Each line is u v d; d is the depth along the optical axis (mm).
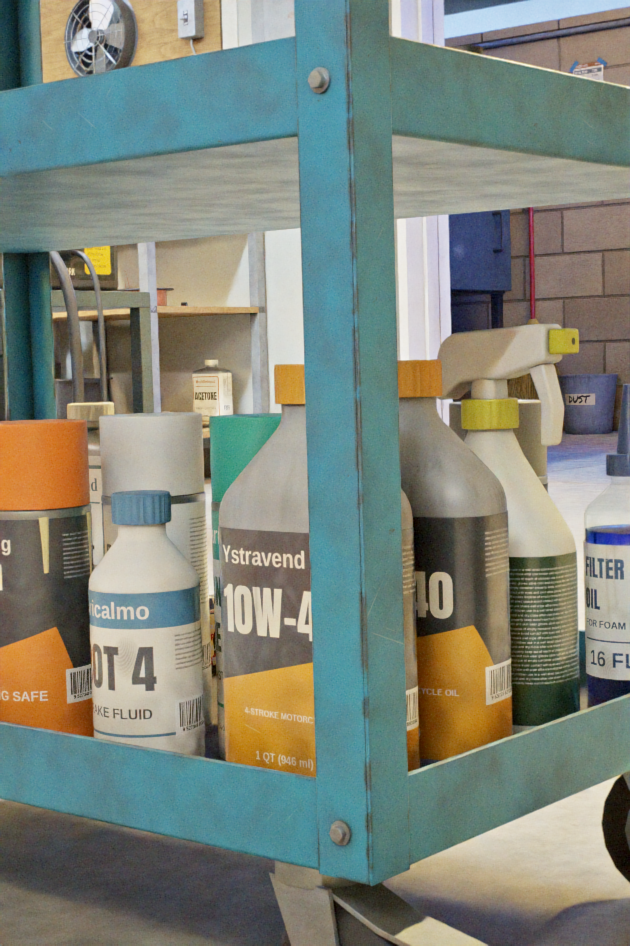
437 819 804
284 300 4971
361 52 741
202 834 831
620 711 941
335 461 757
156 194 1011
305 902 822
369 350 750
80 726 983
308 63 750
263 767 847
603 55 7247
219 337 5148
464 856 1215
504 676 898
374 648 758
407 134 774
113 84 832
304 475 823
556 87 873
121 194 1005
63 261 3079
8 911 1121
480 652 880
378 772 763
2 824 1334
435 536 879
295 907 828
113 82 832
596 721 920
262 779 802
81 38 5407
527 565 973
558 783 890
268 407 5025
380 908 807
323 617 768
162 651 915
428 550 881
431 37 4747
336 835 766
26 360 1521
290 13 4748
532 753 869
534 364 978
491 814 840
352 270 743
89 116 845
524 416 1098
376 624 759
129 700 915
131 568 915
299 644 826
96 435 1352
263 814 803
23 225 1208
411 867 1192
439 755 887
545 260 7506
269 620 837
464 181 986
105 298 3109
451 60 798
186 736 926
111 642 916
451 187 1019
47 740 900
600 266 7331
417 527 883
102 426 1048
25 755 913
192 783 833
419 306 4731
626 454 1053
